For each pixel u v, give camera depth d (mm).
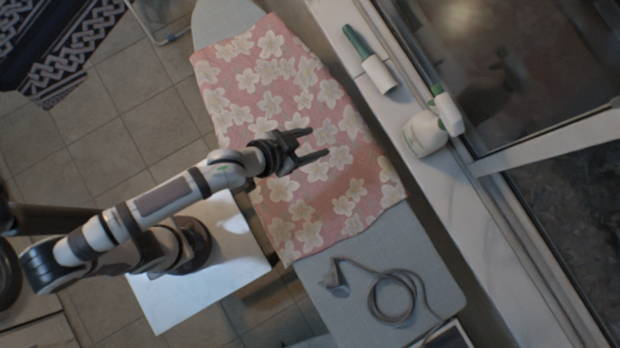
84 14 2149
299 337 1926
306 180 1120
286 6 1684
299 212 1109
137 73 2106
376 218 1105
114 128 2067
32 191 2025
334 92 1148
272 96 1153
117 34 2136
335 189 1117
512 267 1013
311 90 1153
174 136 2059
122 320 1939
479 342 1725
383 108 1070
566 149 645
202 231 1093
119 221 540
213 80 1156
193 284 1119
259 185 1118
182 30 2116
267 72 1163
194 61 1167
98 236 523
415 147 984
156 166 2040
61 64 2108
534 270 1006
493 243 1022
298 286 1958
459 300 1076
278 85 1157
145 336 1929
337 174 1122
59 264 522
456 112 781
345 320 1070
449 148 1053
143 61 2114
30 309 1723
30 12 2153
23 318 1659
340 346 1063
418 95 1068
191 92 2090
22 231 579
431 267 1088
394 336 1064
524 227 1002
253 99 1152
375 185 1117
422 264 1089
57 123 2072
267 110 1148
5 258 1713
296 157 710
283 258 1094
